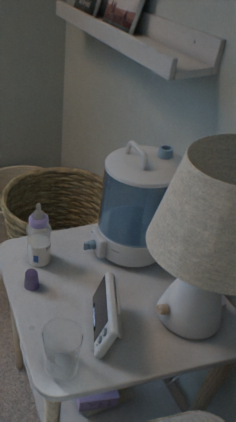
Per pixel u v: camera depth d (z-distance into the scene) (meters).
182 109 0.908
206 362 0.709
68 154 1.822
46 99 1.734
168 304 0.752
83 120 1.551
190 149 0.609
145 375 0.699
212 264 0.563
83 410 1.034
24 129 1.808
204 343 0.740
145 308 0.814
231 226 0.525
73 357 0.738
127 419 1.023
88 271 0.910
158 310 0.754
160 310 0.748
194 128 0.877
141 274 0.889
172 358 0.721
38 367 0.728
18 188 1.385
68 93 1.667
